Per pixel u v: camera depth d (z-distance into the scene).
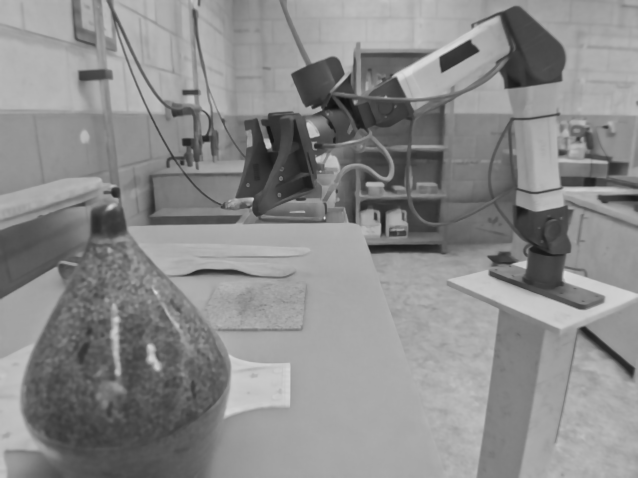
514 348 0.778
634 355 1.890
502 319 0.795
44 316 0.657
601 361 2.107
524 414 0.773
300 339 0.585
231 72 3.634
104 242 0.300
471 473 1.458
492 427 0.848
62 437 0.268
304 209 1.331
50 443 0.274
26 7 1.040
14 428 0.402
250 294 0.728
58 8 1.182
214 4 3.027
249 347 0.566
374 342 0.574
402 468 0.361
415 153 3.985
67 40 1.238
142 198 1.817
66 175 1.253
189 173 1.834
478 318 2.632
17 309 0.681
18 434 0.394
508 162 3.315
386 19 3.683
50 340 0.287
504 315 0.790
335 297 0.721
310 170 0.570
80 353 0.276
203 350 0.320
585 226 2.298
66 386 0.271
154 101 1.944
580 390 1.885
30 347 0.558
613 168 2.875
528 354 0.751
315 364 0.524
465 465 1.496
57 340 0.283
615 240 2.039
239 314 0.653
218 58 3.169
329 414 0.433
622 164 2.776
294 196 0.572
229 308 0.674
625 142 2.735
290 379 0.494
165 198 1.869
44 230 1.148
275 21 3.697
